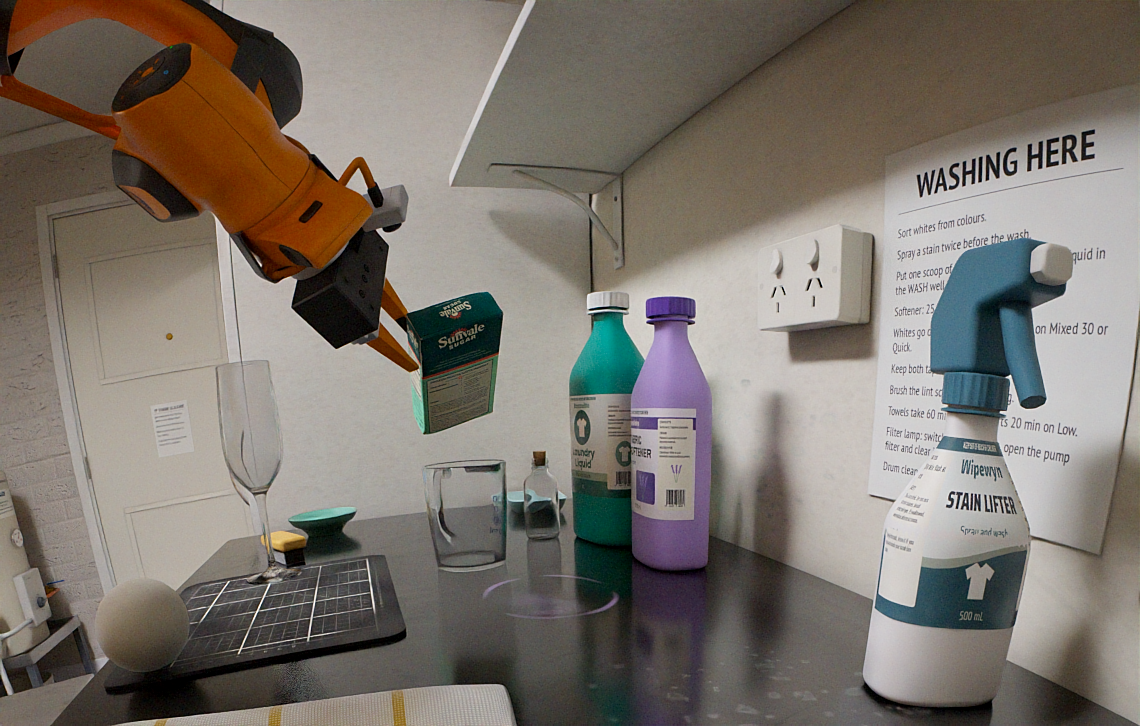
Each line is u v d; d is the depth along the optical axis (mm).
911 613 302
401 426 917
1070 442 309
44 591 1949
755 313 562
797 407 543
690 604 488
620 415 608
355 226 382
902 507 294
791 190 462
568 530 772
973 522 276
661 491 542
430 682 363
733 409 641
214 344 2008
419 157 736
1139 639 298
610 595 511
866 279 413
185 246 1797
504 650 405
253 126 312
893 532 298
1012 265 204
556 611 476
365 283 467
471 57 681
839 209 421
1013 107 260
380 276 490
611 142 627
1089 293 267
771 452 597
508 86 477
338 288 432
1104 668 323
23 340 1705
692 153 577
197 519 2274
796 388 537
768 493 618
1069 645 344
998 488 274
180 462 2153
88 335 1804
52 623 2137
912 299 385
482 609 485
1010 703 329
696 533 562
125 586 353
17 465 1891
